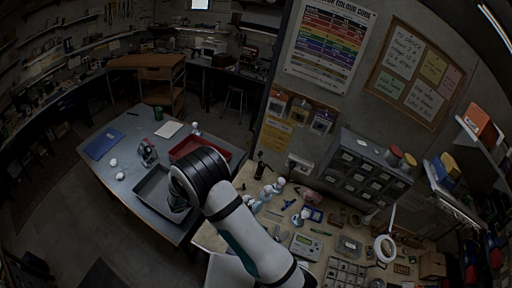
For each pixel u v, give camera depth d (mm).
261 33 2351
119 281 973
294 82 775
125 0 1875
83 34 1553
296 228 901
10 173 820
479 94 322
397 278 695
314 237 875
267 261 306
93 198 1416
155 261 1223
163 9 2550
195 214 893
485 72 244
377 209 907
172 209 624
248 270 328
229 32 2449
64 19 979
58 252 837
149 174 950
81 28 1447
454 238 1743
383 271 738
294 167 1004
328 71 677
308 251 781
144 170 1007
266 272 297
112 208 1427
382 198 829
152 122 1338
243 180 1067
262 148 1099
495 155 267
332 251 824
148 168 1025
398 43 461
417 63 461
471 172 509
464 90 377
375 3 413
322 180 848
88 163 916
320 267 754
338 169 774
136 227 1384
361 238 897
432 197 551
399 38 446
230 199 318
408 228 959
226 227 308
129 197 855
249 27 2129
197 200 299
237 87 2489
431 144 609
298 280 324
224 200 311
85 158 932
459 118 431
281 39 671
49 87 1322
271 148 1068
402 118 632
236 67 2183
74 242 1010
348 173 752
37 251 664
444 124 520
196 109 2890
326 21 550
